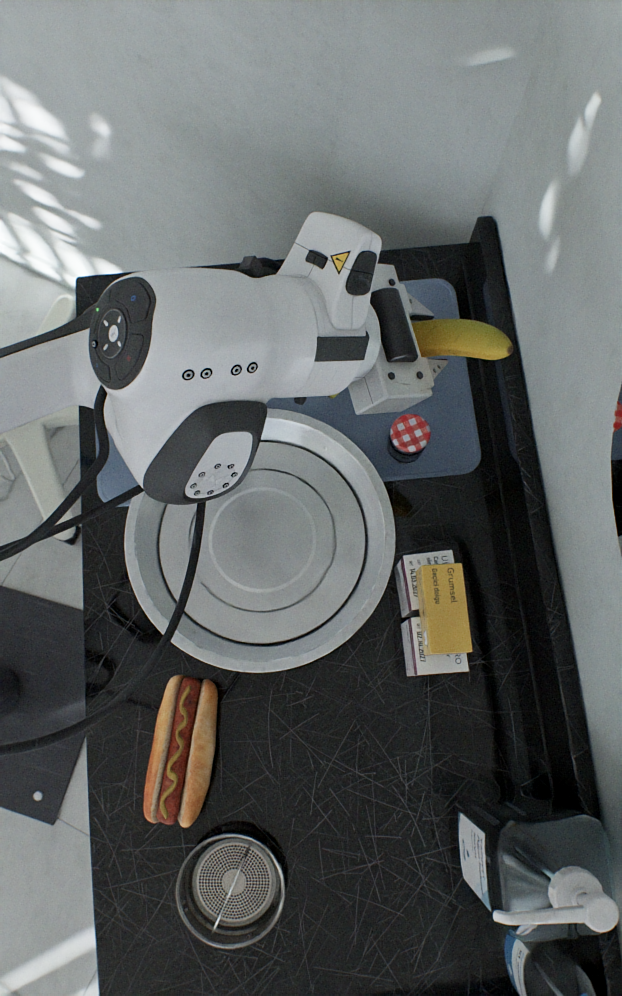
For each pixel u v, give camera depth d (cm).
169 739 79.5
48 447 167.6
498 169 87.3
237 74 93.5
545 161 72.4
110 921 78.5
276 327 49.9
